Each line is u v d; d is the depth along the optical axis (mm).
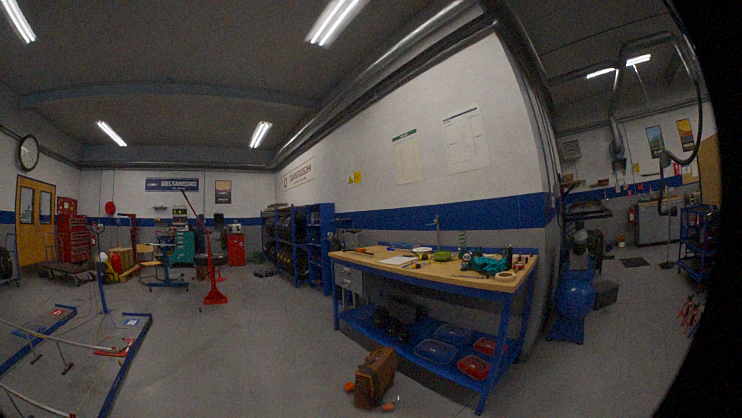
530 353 947
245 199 6424
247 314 2538
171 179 5398
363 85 2881
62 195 2962
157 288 3055
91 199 4021
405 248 2141
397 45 1791
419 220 2081
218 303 2806
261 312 2636
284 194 6036
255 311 2657
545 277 1057
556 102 2739
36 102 1285
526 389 656
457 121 1670
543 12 1208
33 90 1147
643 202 1243
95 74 1830
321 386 1228
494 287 803
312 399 1082
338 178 3487
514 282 752
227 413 848
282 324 2307
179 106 3548
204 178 5860
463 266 1124
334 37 1960
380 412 909
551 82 1768
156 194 5137
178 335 1725
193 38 2004
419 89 2027
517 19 1061
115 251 3052
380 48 2513
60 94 1622
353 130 3119
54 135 2424
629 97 1315
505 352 962
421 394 1005
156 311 2165
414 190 2147
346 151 3285
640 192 1356
